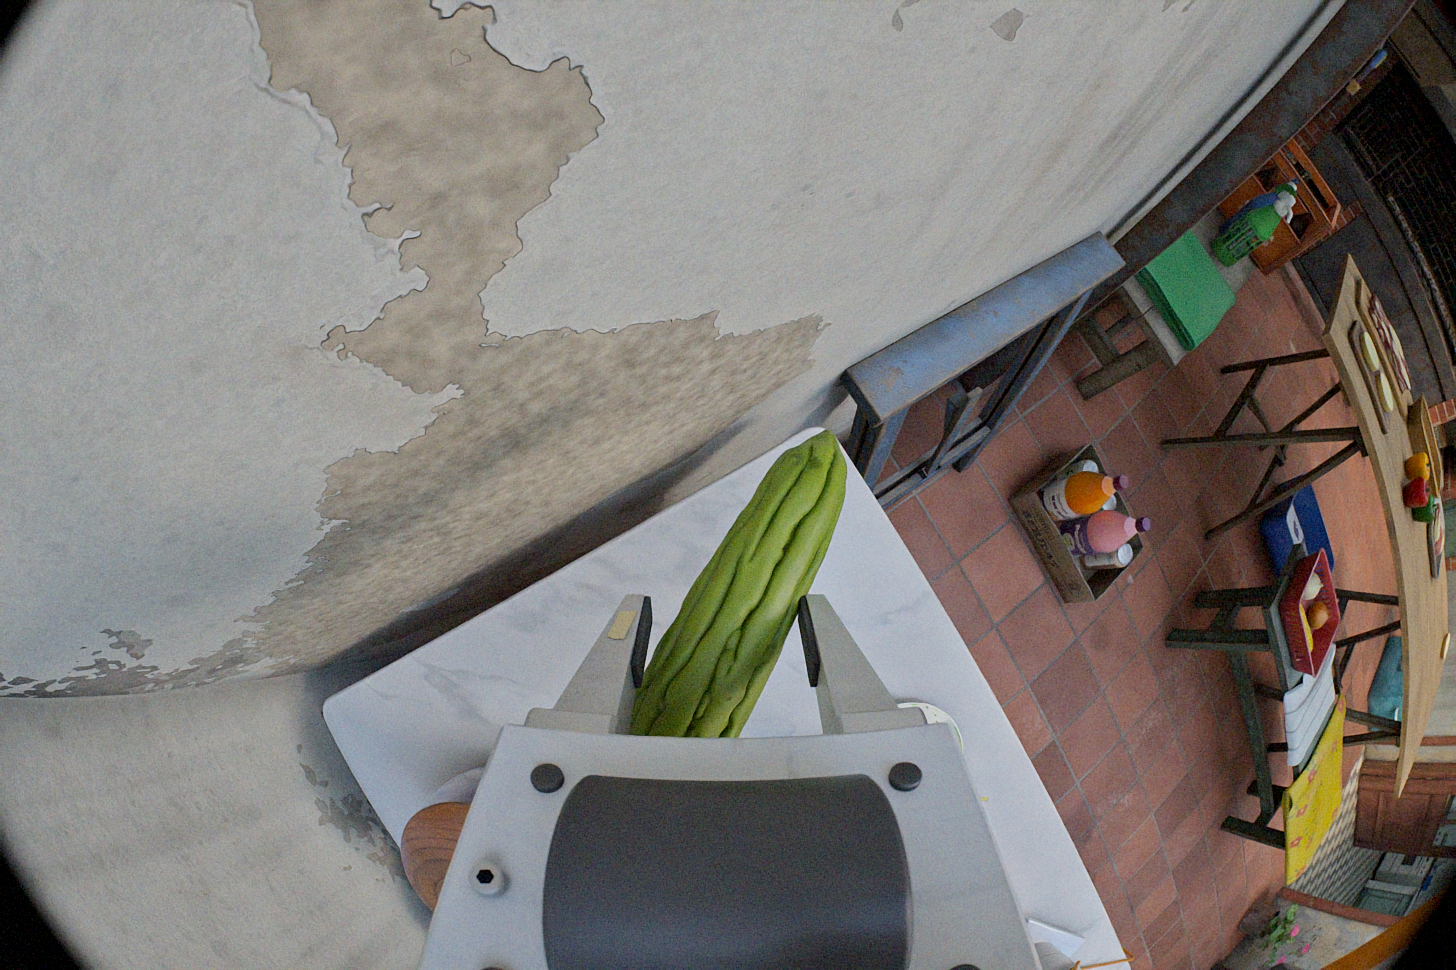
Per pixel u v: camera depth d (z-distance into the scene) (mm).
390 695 350
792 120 139
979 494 1213
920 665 386
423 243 107
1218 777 1009
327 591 252
